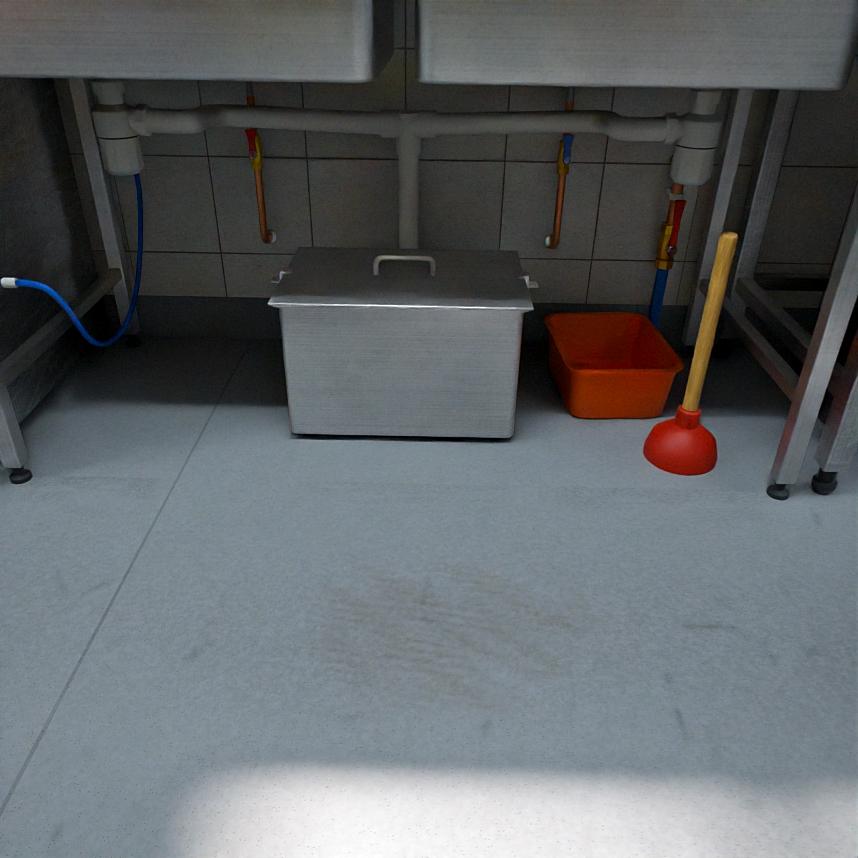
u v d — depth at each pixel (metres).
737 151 1.415
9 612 0.963
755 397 1.490
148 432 1.347
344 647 0.920
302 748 0.798
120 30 0.909
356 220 1.558
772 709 0.849
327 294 1.217
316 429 1.316
